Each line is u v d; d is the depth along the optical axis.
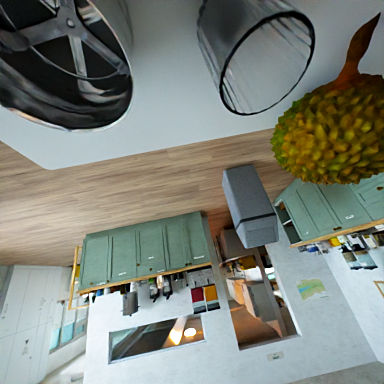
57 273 4.823
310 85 0.247
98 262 2.610
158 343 3.964
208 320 2.571
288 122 0.235
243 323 4.727
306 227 2.387
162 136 0.280
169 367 2.357
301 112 0.217
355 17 0.182
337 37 0.196
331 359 2.293
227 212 3.371
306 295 2.639
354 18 0.183
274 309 3.597
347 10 0.175
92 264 2.602
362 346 2.333
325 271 2.773
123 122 0.242
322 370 2.250
